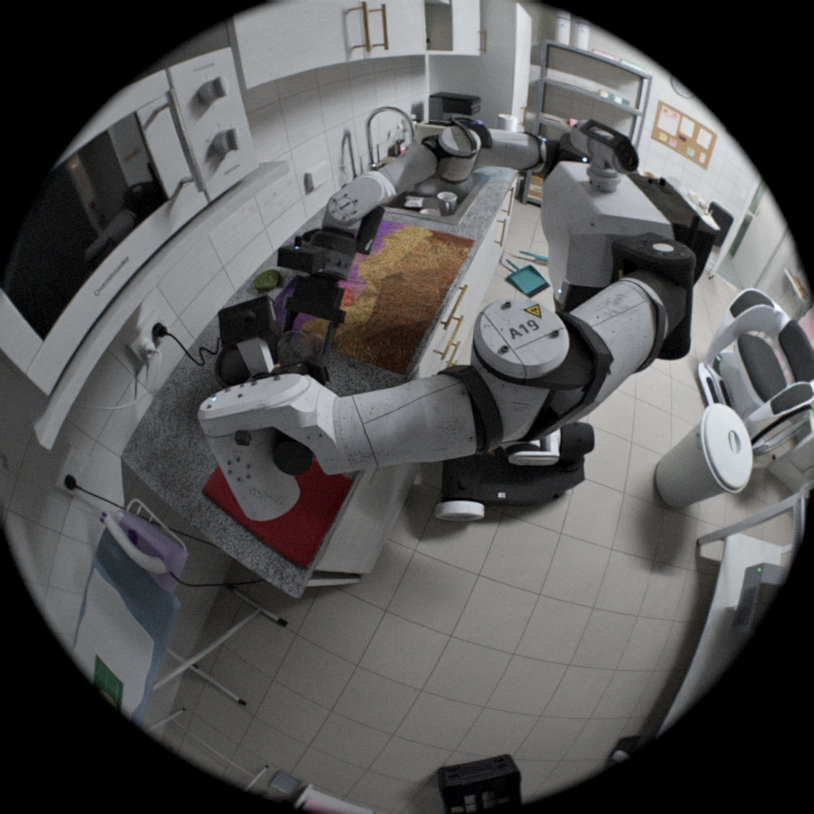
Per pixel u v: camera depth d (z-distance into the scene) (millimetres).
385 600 1283
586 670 1018
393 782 755
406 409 265
